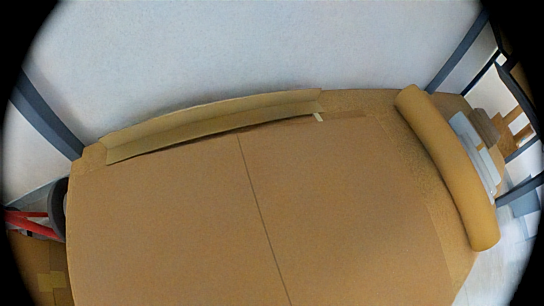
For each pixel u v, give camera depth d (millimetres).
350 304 199
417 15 339
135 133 332
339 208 266
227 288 195
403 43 454
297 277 213
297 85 527
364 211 269
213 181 258
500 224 638
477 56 592
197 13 246
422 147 493
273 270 214
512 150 669
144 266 187
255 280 205
